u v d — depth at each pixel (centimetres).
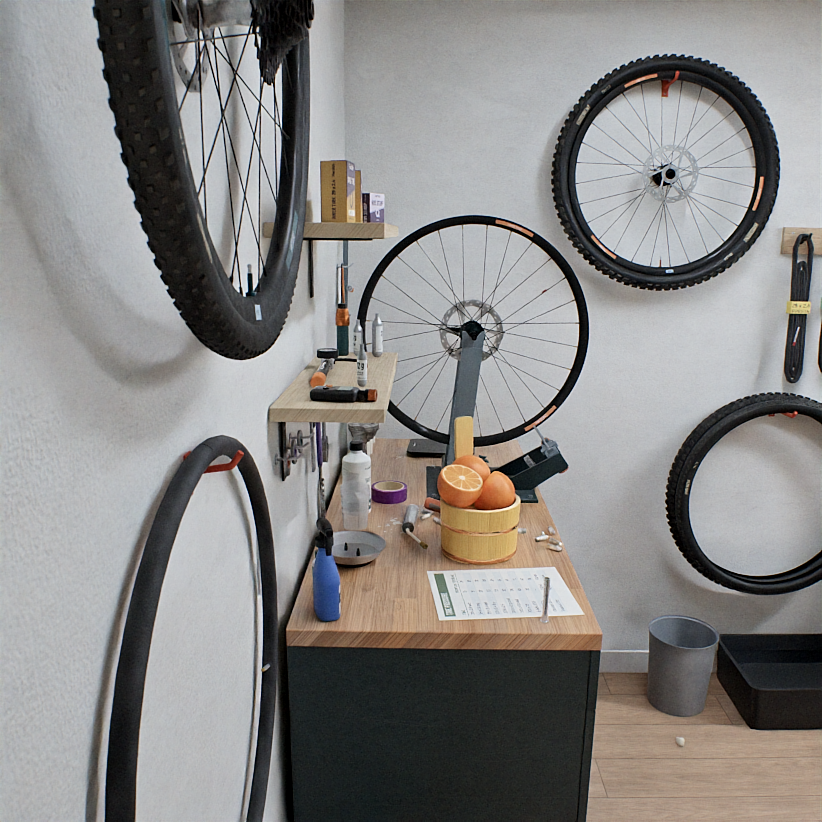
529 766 146.5
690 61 235.2
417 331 265.4
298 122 105.1
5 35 47.2
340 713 144.5
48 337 54.3
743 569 283.3
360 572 164.1
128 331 69.4
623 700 274.3
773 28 241.4
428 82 247.1
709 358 265.9
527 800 148.3
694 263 250.0
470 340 206.2
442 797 148.4
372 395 136.7
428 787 147.9
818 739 250.8
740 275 259.3
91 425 61.8
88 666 61.2
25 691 51.1
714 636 267.8
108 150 64.0
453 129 250.3
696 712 264.7
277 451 142.7
